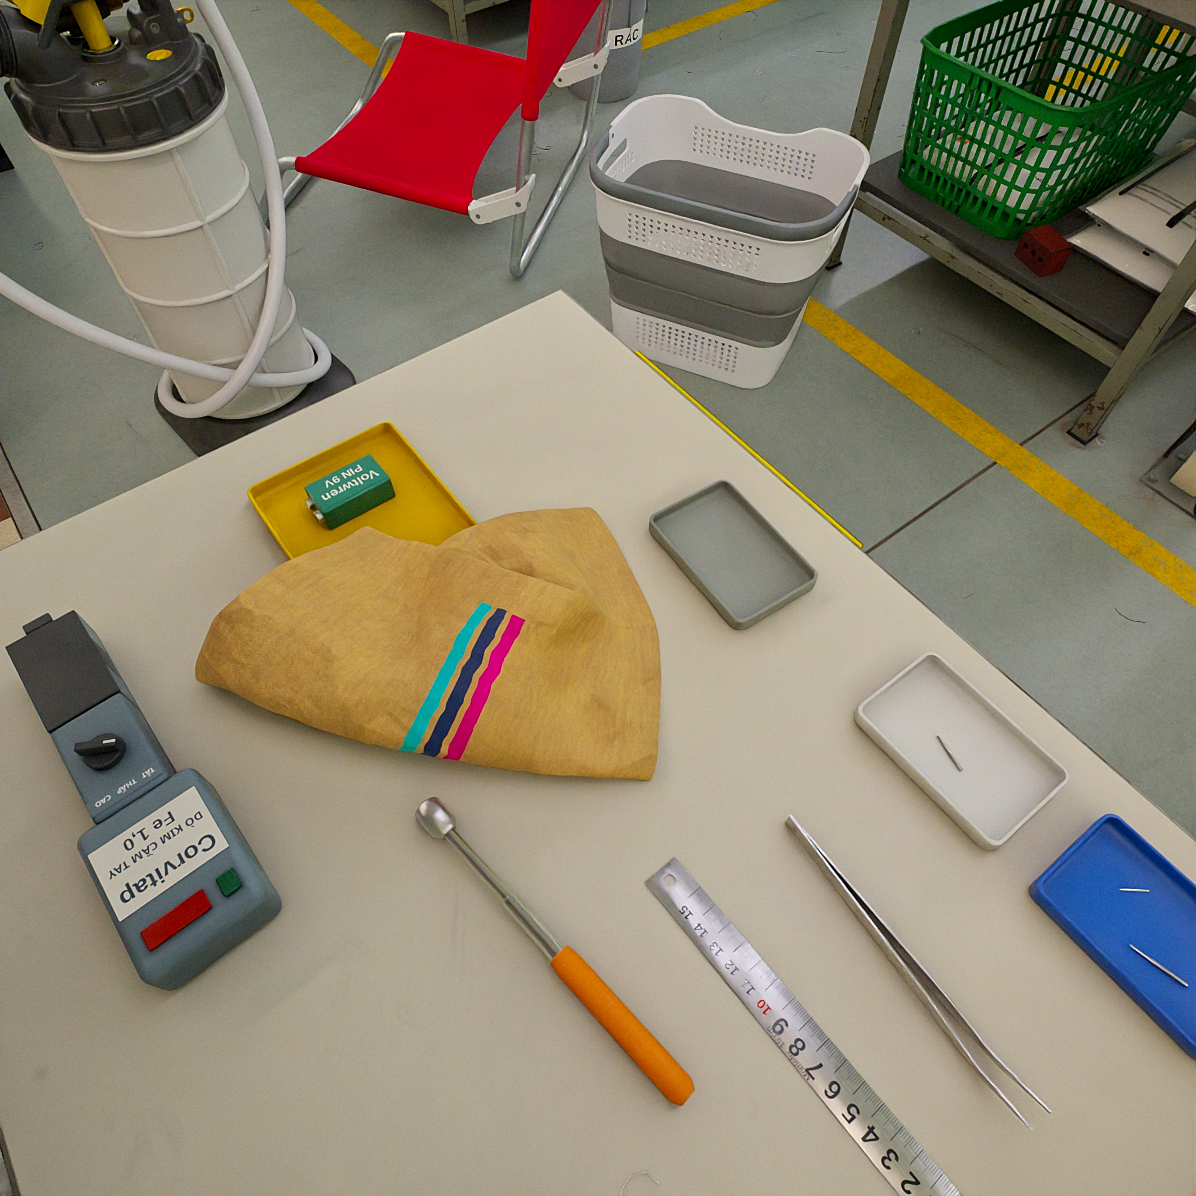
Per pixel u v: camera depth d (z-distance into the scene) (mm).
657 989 368
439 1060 353
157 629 472
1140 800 415
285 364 1531
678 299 1556
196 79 1154
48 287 1856
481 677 408
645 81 2370
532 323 619
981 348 1735
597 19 2120
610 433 556
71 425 1617
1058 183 1526
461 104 1961
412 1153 335
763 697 447
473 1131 339
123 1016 362
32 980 370
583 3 1643
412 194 1721
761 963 373
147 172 1175
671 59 2443
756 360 1604
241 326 1416
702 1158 333
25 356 1729
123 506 522
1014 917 384
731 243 1402
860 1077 348
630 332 1685
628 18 2136
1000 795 412
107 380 1688
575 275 1875
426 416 565
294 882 394
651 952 376
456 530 506
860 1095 345
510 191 1686
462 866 398
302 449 549
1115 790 418
